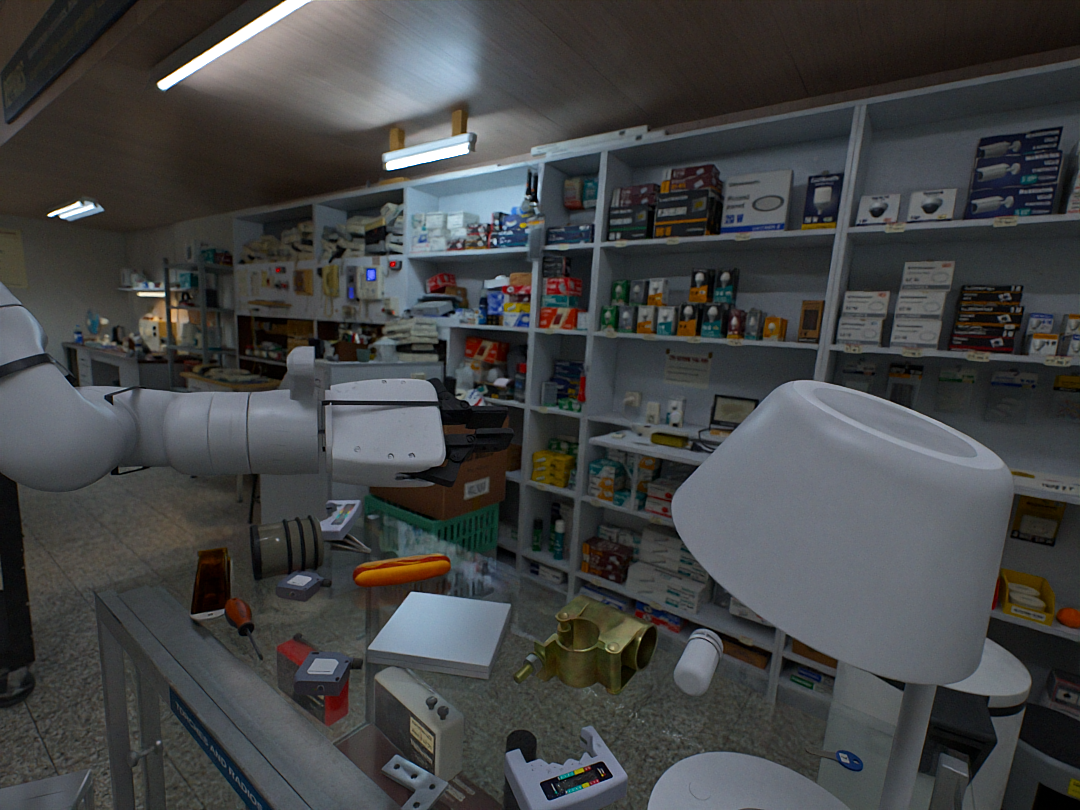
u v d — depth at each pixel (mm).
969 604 264
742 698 1982
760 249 2053
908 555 256
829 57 1642
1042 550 1643
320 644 2149
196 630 665
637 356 2422
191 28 1705
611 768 451
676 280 2274
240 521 3373
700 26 1523
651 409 2196
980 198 1497
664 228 2072
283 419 416
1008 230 1515
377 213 3462
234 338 4944
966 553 258
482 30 1613
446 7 1509
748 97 1939
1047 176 1414
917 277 1605
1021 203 1449
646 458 2327
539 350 2529
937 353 1567
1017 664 1123
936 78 1691
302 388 423
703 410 2258
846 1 1375
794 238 1809
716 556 303
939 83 1688
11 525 1635
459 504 2326
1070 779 1202
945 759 521
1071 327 1509
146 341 5860
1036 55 1549
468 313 2861
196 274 5013
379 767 1034
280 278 3842
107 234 6387
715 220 2027
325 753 489
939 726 980
